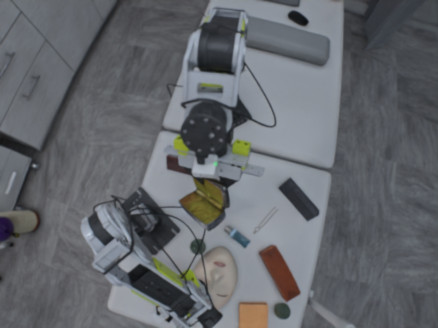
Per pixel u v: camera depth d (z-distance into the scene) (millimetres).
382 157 1519
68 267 1358
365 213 1429
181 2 1859
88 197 1467
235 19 431
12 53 1027
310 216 802
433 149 1532
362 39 1769
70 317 1283
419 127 1575
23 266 1354
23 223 1286
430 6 1883
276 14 1052
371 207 1438
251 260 793
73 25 1413
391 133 1562
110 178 1496
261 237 811
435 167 1499
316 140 895
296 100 936
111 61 1715
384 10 1384
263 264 789
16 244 1388
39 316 1280
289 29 936
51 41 1282
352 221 1419
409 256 1354
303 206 802
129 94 1641
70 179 1495
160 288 458
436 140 1550
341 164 1509
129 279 436
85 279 1342
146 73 1681
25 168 1400
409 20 1837
